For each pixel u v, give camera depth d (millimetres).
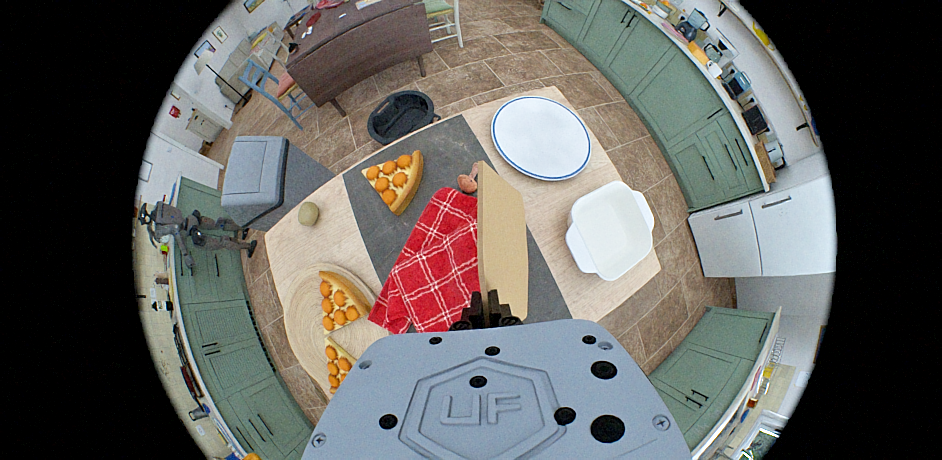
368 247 355
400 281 310
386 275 351
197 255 567
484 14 1515
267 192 551
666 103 1027
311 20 567
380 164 357
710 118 723
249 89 1356
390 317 311
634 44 895
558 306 357
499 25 1489
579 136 379
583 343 63
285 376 1066
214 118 859
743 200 709
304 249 348
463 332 79
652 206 1329
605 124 1382
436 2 932
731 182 786
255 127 1281
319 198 360
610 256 365
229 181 398
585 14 1010
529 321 353
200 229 629
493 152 382
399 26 760
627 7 640
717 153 814
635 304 1248
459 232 319
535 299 357
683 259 1301
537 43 1468
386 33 767
